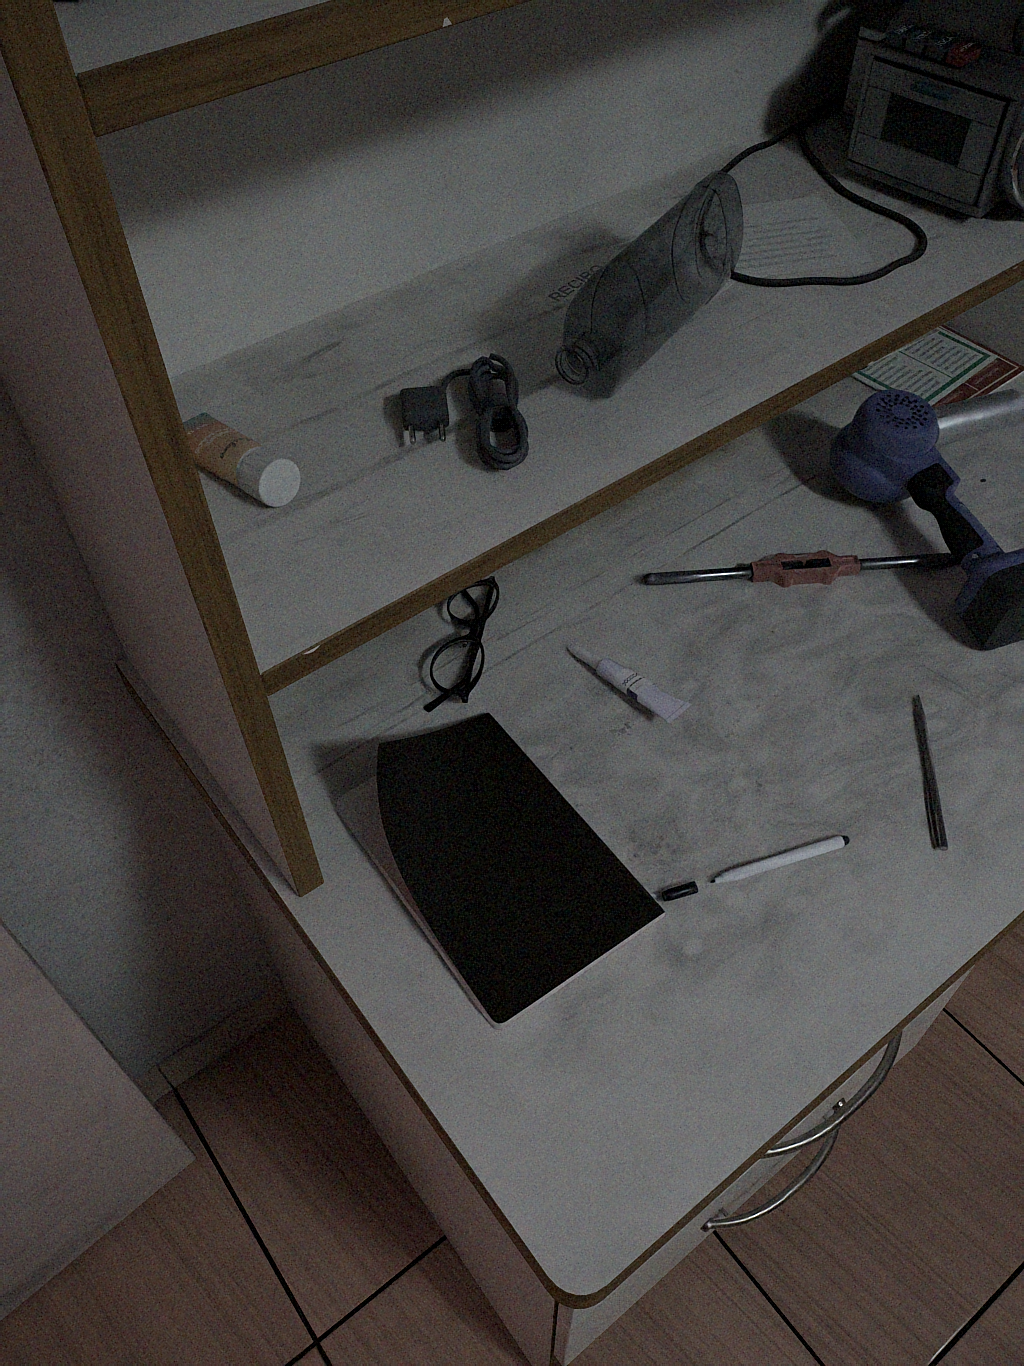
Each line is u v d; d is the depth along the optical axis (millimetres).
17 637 818
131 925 1135
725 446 1049
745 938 727
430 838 756
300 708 857
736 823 783
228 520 657
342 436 706
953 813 785
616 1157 641
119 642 883
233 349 767
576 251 843
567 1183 633
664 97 867
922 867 758
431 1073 674
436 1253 1274
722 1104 659
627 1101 662
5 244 467
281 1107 1383
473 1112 659
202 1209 1308
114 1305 1246
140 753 980
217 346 758
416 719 848
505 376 718
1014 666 870
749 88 919
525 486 672
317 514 659
